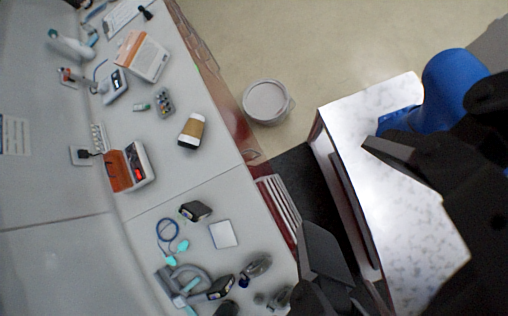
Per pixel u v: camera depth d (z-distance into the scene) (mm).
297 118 1417
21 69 497
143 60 570
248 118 1510
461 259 461
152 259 619
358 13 1340
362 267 1087
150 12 710
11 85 448
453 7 1110
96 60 786
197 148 602
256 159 906
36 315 279
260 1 1569
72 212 514
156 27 699
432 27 1169
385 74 1268
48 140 533
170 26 679
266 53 1515
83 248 488
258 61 1526
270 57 1503
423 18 1191
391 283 521
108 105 727
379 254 544
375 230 555
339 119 612
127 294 530
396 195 547
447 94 240
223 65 1603
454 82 224
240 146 721
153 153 644
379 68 1282
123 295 515
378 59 1286
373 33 1303
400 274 517
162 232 614
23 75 501
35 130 497
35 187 435
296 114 1421
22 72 499
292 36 1470
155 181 634
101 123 715
